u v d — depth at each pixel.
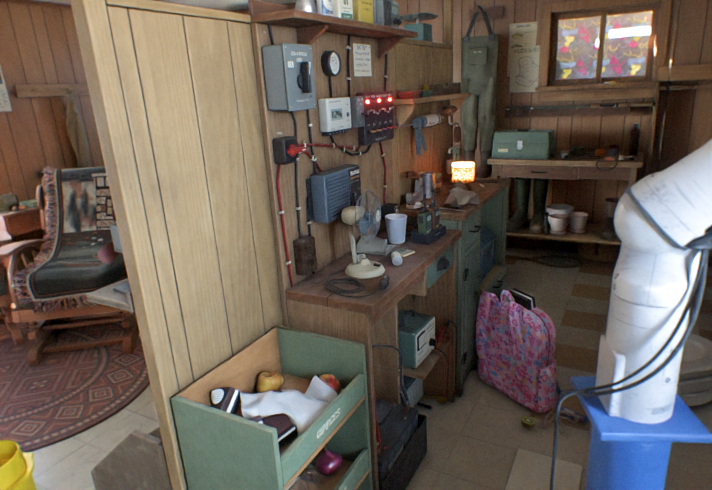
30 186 4.035
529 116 3.887
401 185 2.185
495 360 2.243
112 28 0.942
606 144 3.714
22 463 1.567
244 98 1.271
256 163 1.335
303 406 1.252
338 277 1.549
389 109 1.894
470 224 2.107
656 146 3.569
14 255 2.685
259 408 1.189
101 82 0.932
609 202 3.577
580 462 1.833
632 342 0.648
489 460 1.865
